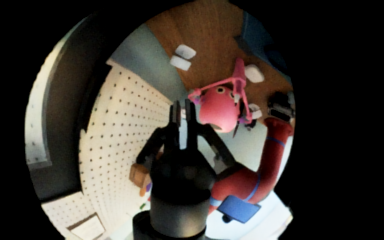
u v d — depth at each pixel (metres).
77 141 0.066
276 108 0.125
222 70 0.187
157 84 0.283
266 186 0.177
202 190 0.085
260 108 0.241
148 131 0.313
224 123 0.240
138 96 0.207
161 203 0.071
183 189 0.092
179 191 0.091
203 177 0.089
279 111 0.120
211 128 0.102
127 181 0.293
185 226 0.057
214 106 0.243
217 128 0.298
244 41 0.055
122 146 0.219
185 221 0.059
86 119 0.074
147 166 0.121
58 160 0.051
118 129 0.187
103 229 0.173
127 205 0.349
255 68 0.093
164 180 0.102
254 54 0.067
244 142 0.439
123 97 0.164
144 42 0.141
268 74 0.083
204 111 0.270
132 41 0.115
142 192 0.350
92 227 0.116
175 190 0.093
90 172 0.137
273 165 0.198
